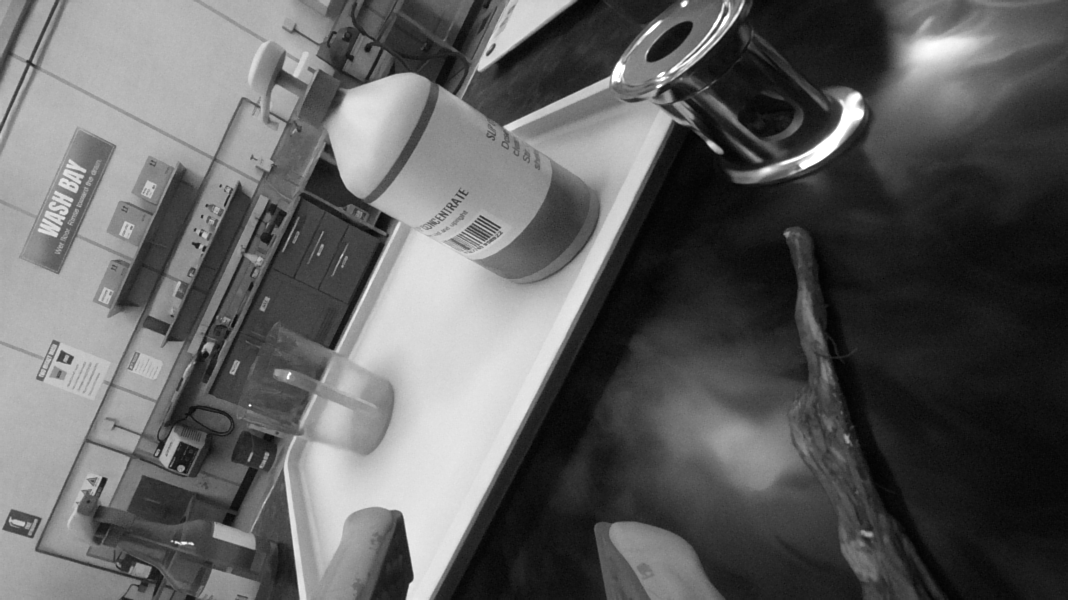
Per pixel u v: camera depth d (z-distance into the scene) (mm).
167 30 3211
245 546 480
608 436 188
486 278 334
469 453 263
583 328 217
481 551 225
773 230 161
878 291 126
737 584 127
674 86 147
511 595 197
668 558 56
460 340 330
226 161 3424
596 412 198
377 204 260
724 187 187
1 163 3127
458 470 266
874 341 122
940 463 101
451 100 227
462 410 289
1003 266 104
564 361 218
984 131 117
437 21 3580
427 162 223
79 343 3405
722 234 179
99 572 3696
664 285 194
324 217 2969
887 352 118
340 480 420
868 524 104
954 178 119
